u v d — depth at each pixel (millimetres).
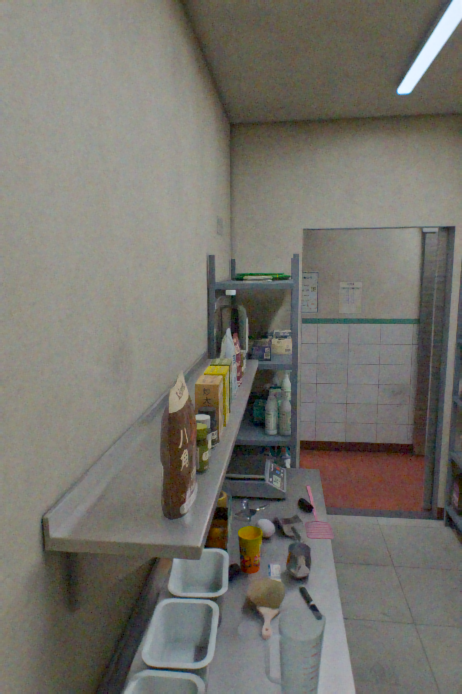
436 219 3223
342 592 2770
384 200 3243
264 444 2495
